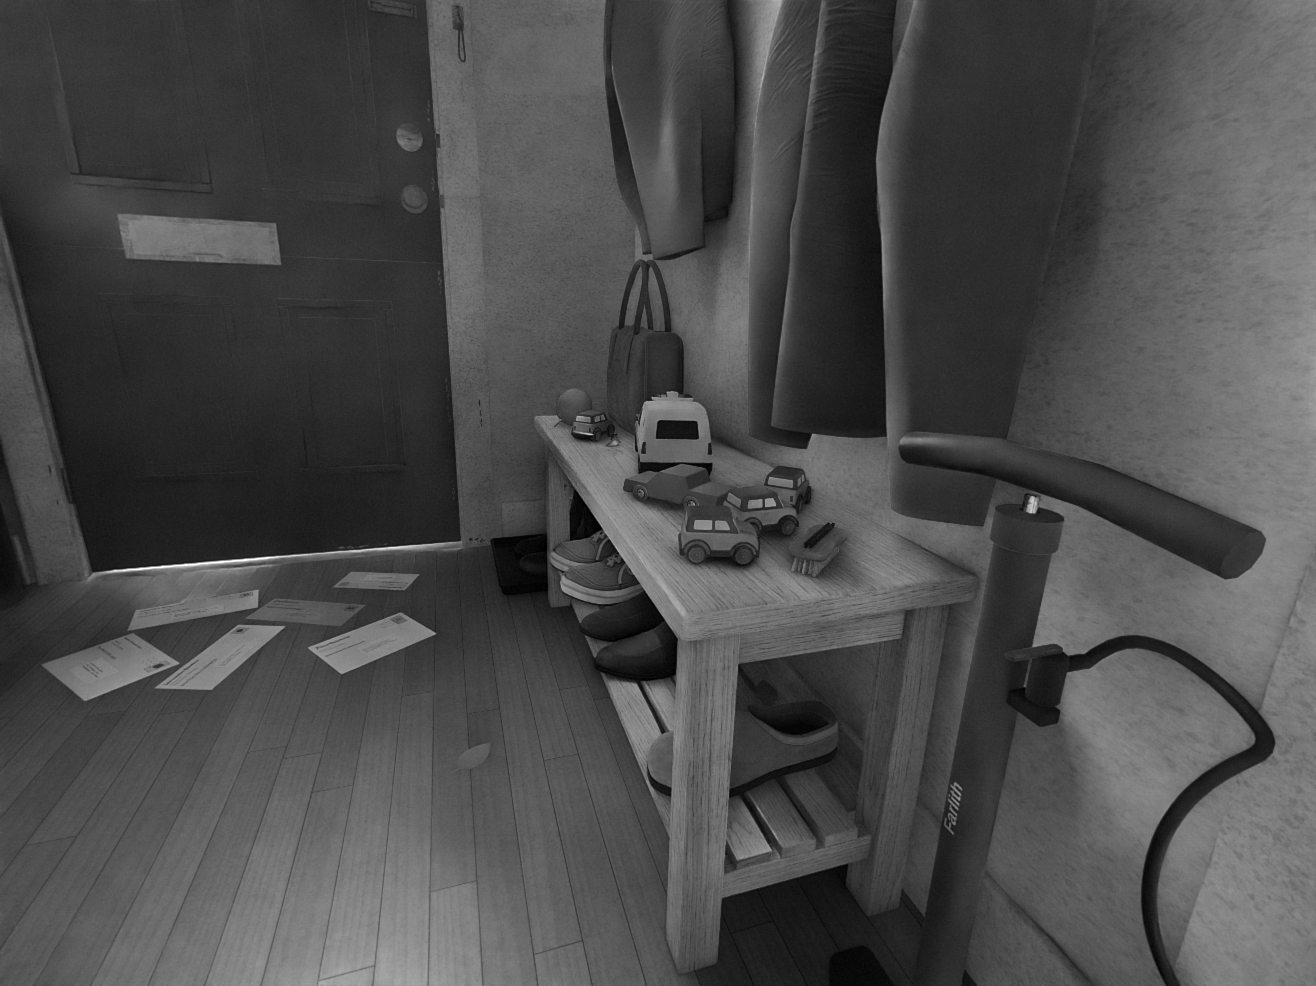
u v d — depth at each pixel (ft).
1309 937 1.406
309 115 4.989
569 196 5.718
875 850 2.519
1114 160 1.748
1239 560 1.126
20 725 3.602
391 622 4.795
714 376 4.418
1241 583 1.526
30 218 4.674
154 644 4.432
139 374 5.114
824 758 2.824
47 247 4.746
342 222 5.258
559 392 6.173
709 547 2.192
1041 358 1.992
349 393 5.613
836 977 2.323
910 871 2.672
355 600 5.127
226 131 4.873
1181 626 1.657
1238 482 1.519
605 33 3.892
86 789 3.161
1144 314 1.696
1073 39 1.614
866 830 2.559
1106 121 1.762
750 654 2.095
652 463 3.137
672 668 3.465
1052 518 1.488
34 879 2.687
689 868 2.229
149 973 2.332
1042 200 1.694
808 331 2.354
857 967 2.360
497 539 6.241
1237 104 1.480
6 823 2.958
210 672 4.122
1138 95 1.681
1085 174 1.826
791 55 2.518
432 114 5.244
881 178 1.921
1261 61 1.435
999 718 1.619
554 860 2.825
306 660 4.286
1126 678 1.802
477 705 3.865
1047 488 1.431
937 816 2.567
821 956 2.448
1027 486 1.493
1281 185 1.412
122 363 5.072
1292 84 1.386
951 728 2.461
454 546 6.248
